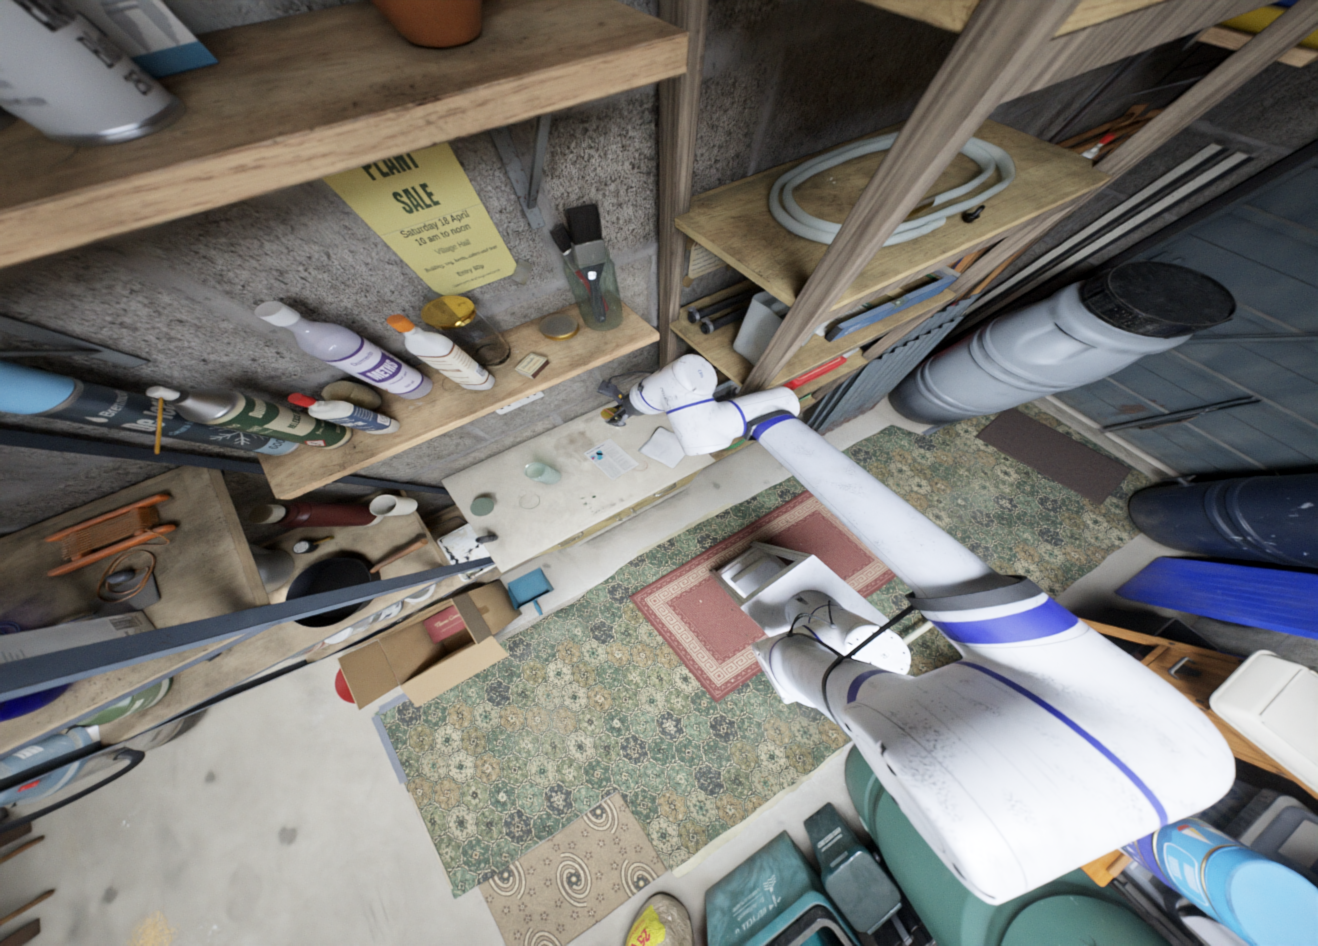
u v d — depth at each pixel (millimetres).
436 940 1138
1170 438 1662
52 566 422
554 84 189
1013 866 173
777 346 481
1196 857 598
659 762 1308
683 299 743
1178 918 702
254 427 378
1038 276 1606
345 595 501
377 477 794
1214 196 1135
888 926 991
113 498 457
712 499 1727
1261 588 1250
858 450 1813
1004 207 457
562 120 341
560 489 956
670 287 601
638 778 1291
